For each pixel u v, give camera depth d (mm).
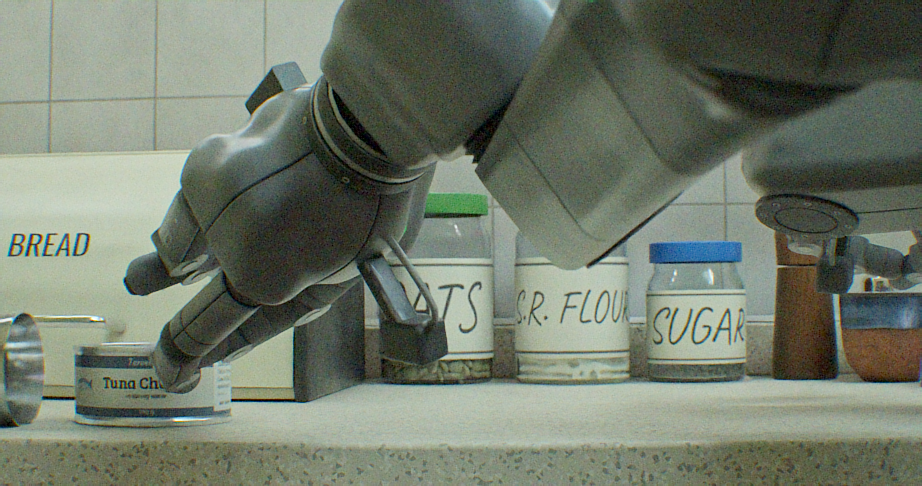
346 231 641
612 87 367
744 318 1206
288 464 704
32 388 823
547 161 476
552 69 402
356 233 642
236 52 1340
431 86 553
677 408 909
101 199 1074
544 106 435
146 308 1017
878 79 282
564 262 560
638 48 329
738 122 310
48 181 1098
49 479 713
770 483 686
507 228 1315
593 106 392
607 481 692
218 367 817
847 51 270
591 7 338
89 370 801
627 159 399
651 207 432
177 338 691
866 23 265
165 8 1348
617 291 1199
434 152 580
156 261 736
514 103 464
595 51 358
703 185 1303
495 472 697
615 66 353
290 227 635
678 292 1188
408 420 840
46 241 1045
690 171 370
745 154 684
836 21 265
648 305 1215
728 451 689
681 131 343
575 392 1088
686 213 1303
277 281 644
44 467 713
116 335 1012
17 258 1041
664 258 1200
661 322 1197
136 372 790
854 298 1135
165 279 738
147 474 709
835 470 684
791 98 295
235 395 1004
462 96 548
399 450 701
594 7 336
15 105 1355
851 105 650
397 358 657
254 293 649
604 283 1191
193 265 728
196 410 801
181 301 1016
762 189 670
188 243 697
